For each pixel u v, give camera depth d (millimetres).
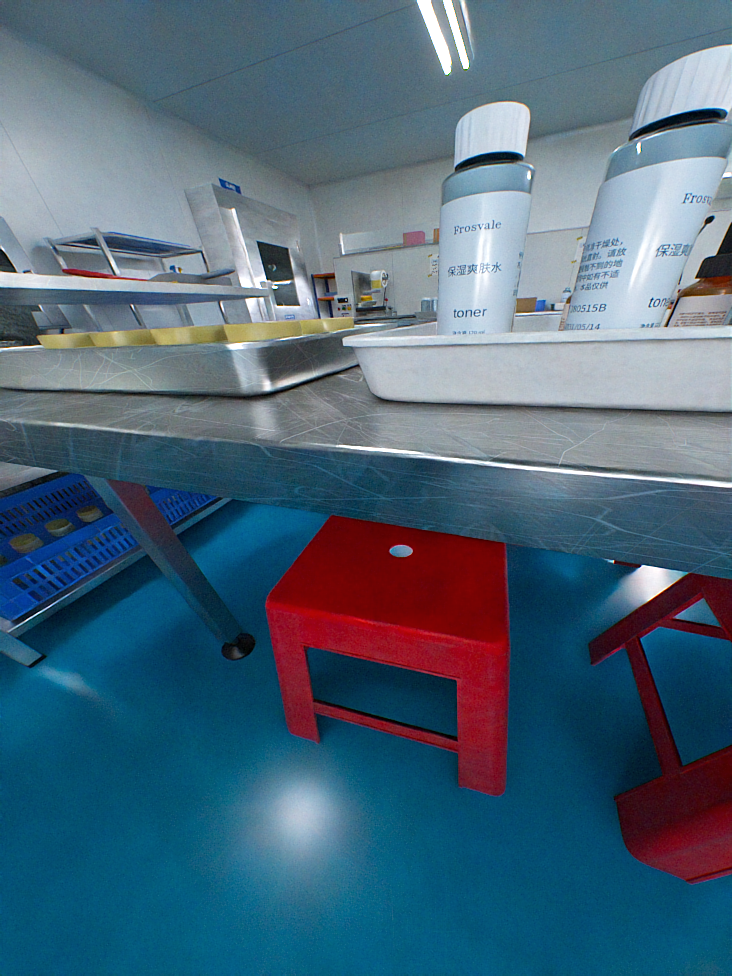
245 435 137
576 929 397
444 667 363
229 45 2091
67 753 592
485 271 158
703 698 617
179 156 2855
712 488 85
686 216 128
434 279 2365
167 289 874
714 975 365
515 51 2280
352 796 518
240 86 2460
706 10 2042
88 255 2405
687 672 661
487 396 152
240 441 135
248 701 656
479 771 477
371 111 2856
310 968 383
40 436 188
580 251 2020
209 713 640
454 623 349
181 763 569
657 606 538
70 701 675
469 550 455
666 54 2392
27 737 619
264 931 408
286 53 2180
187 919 419
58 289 678
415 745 574
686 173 120
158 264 2853
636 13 2034
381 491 126
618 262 142
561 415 139
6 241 1834
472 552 451
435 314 2083
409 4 1886
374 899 425
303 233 4465
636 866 438
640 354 120
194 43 2061
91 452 180
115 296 887
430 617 358
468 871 442
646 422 125
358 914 415
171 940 405
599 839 462
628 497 94
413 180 4003
